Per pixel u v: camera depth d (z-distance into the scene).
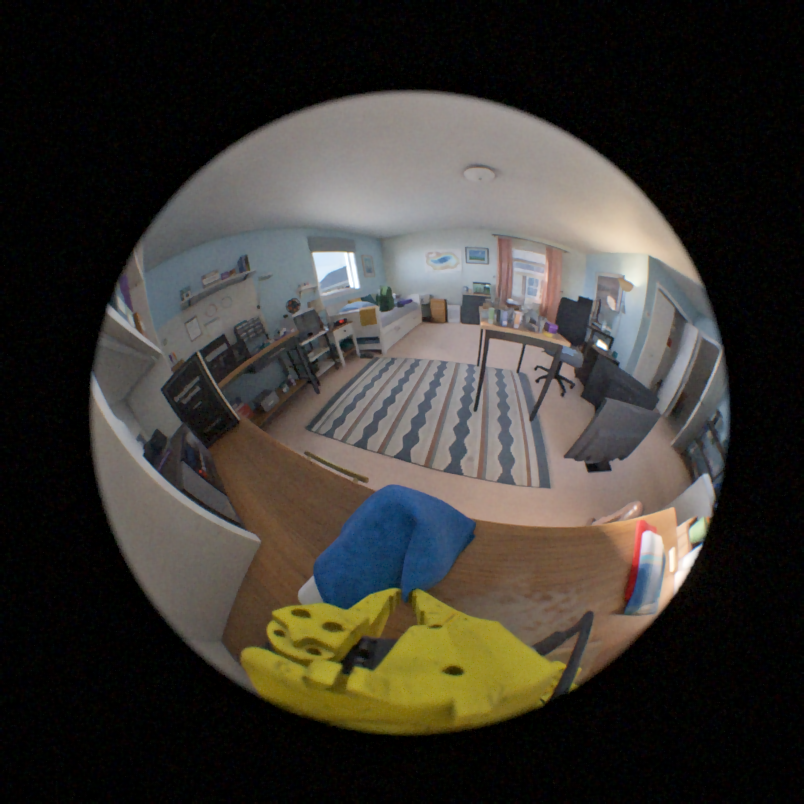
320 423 1.485
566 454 0.829
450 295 3.458
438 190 0.824
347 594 0.060
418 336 3.025
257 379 1.525
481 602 0.084
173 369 0.426
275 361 1.725
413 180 0.626
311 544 0.140
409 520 0.097
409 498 0.114
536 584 0.079
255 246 0.760
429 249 2.766
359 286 2.831
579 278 1.689
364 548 0.085
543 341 0.791
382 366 2.191
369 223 1.742
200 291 0.413
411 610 0.087
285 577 0.100
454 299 3.496
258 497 0.181
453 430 1.265
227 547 0.076
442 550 0.091
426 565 0.074
